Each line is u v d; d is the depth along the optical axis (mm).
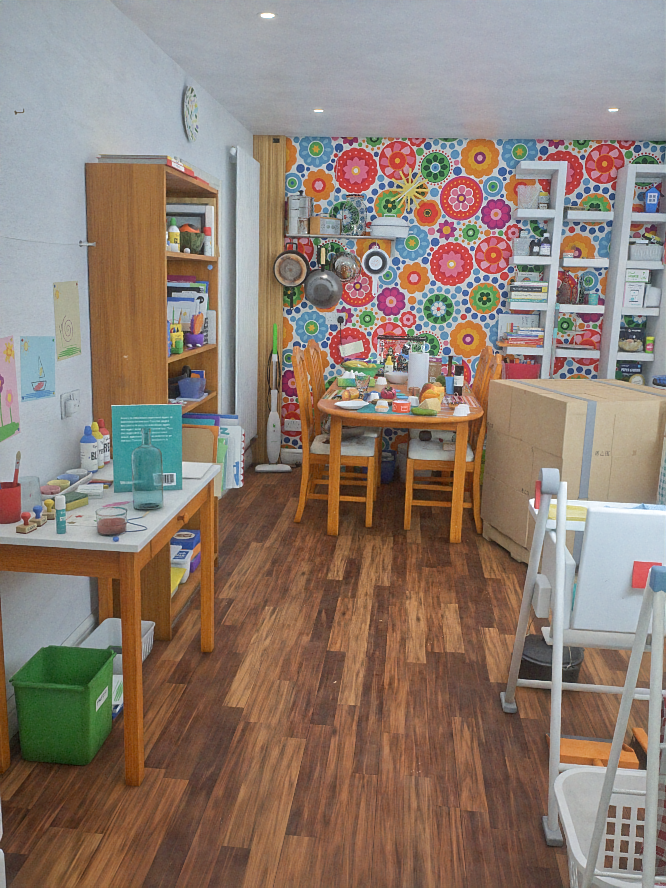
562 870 1920
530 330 5428
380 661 2947
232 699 2652
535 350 5437
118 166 2743
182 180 3036
